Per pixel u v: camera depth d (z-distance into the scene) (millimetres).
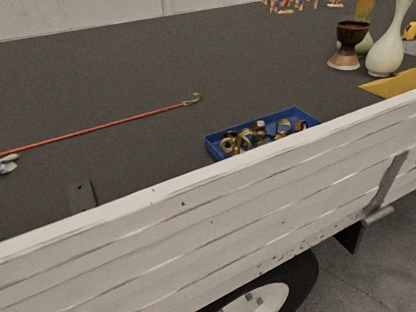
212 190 309
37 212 603
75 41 1647
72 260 266
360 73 1091
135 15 1996
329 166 402
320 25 1662
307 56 1266
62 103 1012
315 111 880
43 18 1764
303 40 1453
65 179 683
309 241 562
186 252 353
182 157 729
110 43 1580
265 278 785
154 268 338
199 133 814
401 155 488
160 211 289
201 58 1314
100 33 1764
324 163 385
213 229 354
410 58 1186
